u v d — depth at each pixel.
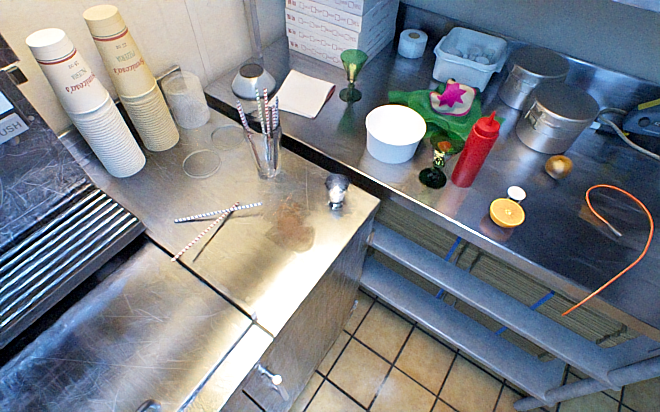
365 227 0.854
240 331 0.633
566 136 0.871
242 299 0.679
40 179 0.662
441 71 1.076
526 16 1.034
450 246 1.052
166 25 0.901
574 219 0.803
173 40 0.938
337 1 0.994
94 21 0.658
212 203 0.815
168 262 0.712
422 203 0.824
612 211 0.818
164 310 0.653
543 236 0.775
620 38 0.942
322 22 1.062
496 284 1.046
